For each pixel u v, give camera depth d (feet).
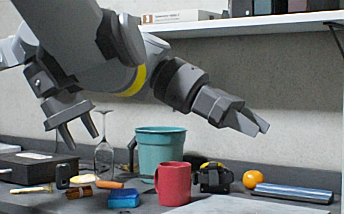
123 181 5.064
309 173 4.686
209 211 3.821
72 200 4.264
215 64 5.294
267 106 4.965
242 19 4.201
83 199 4.301
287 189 4.400
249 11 4.439
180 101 3.036
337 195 4.482
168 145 4.873
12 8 7.234
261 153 5.024
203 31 4.704
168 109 5.676
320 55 4.635
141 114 5.910
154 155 4.881
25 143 7.099
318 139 4.677
